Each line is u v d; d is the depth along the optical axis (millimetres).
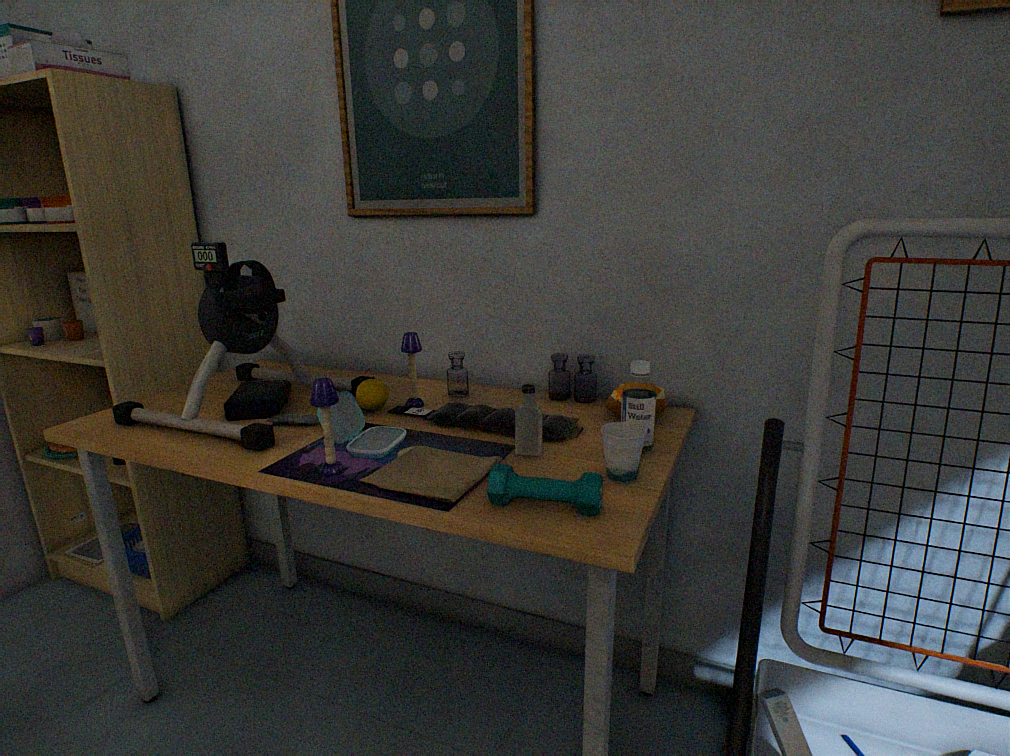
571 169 1311
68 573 2010
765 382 1270
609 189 1291
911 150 1062
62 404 1994
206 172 1724
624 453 966
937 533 1214
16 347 1779
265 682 1574
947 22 993
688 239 1254
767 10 1090
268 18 1507
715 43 1138
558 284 1394
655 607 1423
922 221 906
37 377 1914
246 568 2071
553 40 1253
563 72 1263
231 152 1668
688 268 1270
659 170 1240
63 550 2005
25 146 1813
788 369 1245
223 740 1402
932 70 1019
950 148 1038
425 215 1482
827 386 986
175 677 1593
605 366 1403
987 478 1152
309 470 1060
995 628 1217
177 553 1828
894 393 1178
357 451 1098
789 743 916
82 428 1284
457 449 1136
